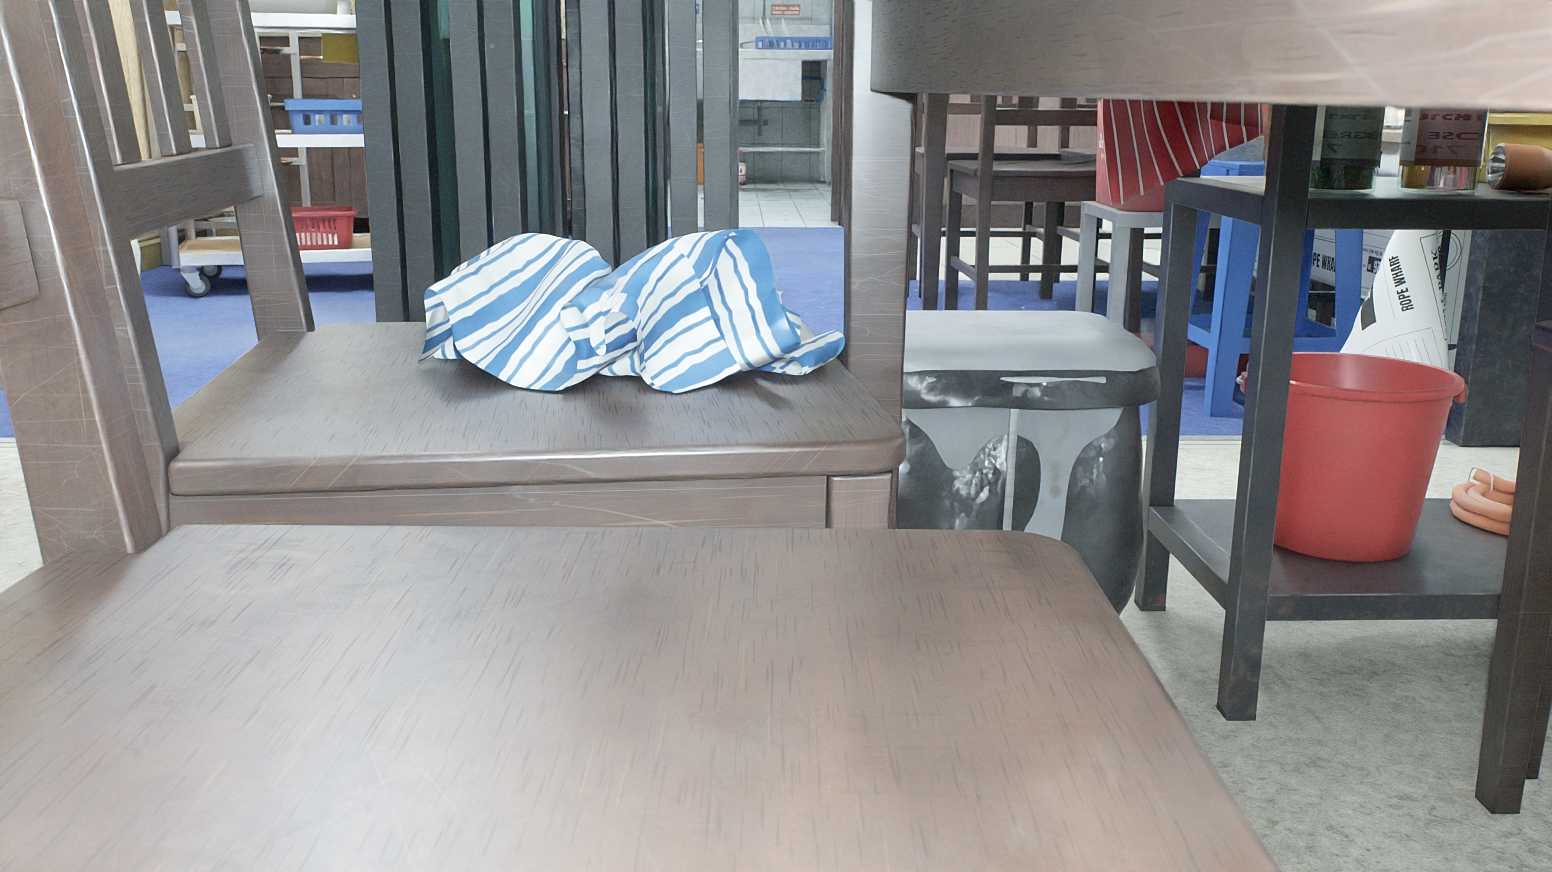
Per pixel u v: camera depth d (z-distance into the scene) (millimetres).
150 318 3803
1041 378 1367
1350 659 1585
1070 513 1436
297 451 719
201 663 456
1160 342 1643
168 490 713
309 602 510
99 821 358
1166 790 378
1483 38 205
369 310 3967
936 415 1399
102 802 367
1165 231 1624
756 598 518
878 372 1183
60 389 551
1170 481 1684
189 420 784
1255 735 1396
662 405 830
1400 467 1452
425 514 736
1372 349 2565
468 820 360
